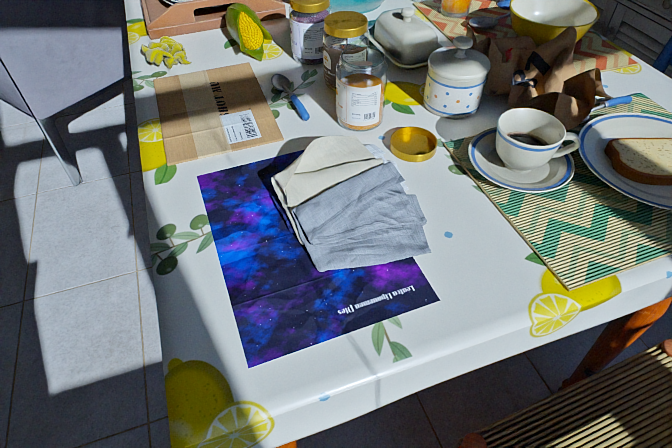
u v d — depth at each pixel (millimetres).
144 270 1476
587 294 498
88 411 1176
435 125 706
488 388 1208
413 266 524
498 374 1233
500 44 786
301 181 574
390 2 1011
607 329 945
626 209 577
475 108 714
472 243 547
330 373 440
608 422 709
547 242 542
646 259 524
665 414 716
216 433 404
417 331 470
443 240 551
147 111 737
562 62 719
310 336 466
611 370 766
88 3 1486
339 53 713
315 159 608
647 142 631
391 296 497
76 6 1460
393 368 443
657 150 619
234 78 794
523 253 537
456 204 591
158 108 734
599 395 739
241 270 522
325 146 618
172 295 501
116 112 2071
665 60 1171
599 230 554
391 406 1178
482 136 652
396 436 1129
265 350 456
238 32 826
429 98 715
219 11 970
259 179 625
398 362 447
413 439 1124
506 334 470
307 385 433
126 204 1678
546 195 595
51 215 1643
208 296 500
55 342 1308
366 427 1144
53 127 1579
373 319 478
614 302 513
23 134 1967
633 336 899
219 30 927
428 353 453
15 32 1353
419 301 493
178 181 625
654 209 576
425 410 1171
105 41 1586
